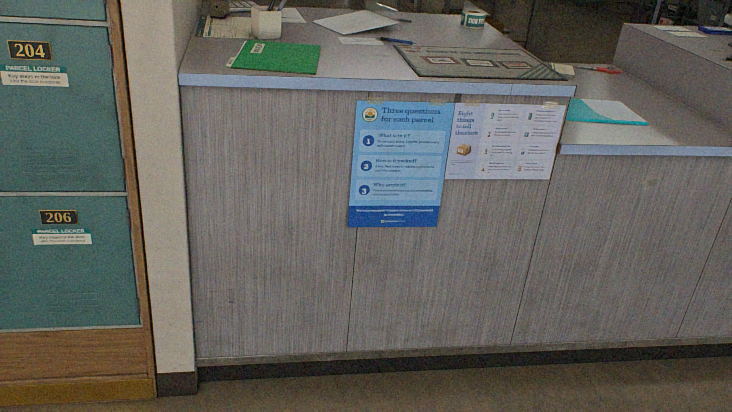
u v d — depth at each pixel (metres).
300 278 1.972
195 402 2.067
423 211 1.913
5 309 1.836
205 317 1.988
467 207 1.941
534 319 2.206
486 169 1.878
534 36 7.496
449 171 1.860
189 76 1.602
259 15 1.913
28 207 1.698
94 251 1.791
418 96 1.741
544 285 2.138
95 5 1.484
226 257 1.894
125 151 1.652
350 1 8.549
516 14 8.665
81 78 1.558
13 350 1.903
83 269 1.813
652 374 2.367
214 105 1.666
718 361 2.465
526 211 1.981
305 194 1.833
